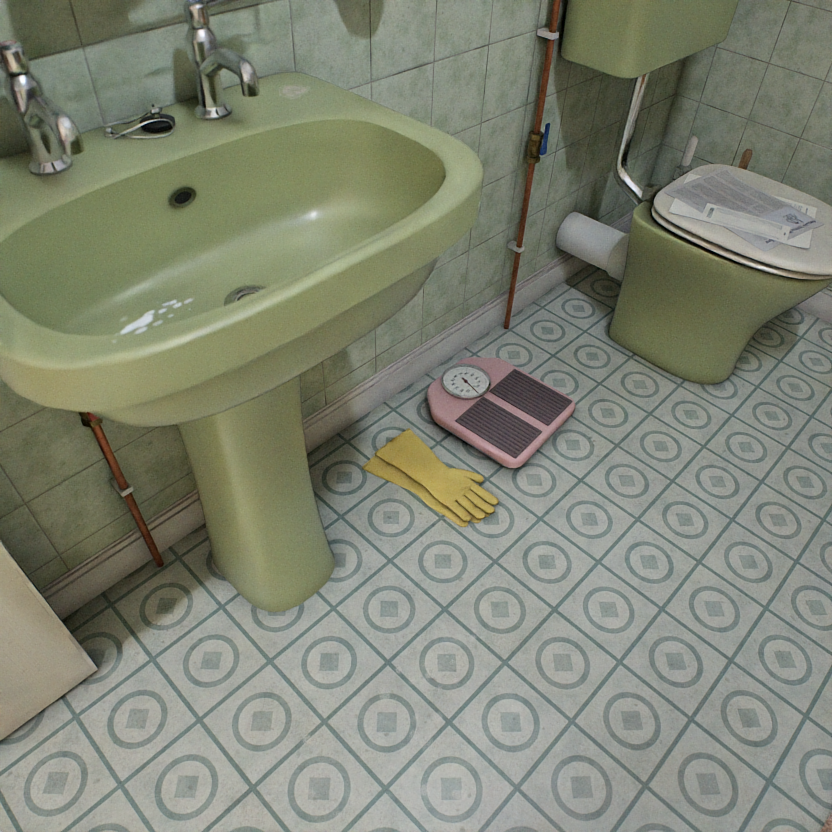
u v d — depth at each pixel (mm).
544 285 1960
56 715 1114
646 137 1950
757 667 1217
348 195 922
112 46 784
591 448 1576
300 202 914
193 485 1321
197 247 845
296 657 1205
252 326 581
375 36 1057
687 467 1546
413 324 1585
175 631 1229
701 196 1502
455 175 761
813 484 1523
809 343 1880
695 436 1614
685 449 1584
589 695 1174
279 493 1081
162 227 803
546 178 1667
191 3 759
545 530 1413
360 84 1089
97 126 823
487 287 1744
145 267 806
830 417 1676
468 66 1249
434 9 1114
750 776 1085
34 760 1063
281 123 846
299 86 932
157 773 1060
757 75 1756
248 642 1220
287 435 1012
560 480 1507
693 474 1532
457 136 1335
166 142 799
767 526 1437
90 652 1194
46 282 709
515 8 1254
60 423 1017
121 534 1244
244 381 649
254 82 766
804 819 1040
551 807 1047
